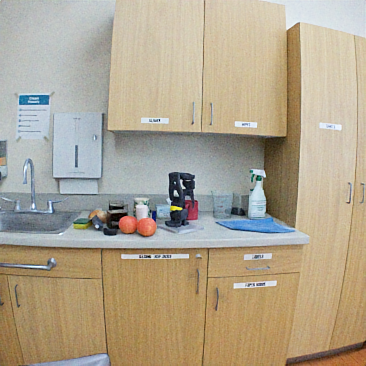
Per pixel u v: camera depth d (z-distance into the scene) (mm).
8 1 1689
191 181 1685
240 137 2004
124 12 1511
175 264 1414
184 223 1548
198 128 1632
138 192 1956
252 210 1772
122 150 1915
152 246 1350
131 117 1580
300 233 1495
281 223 1704
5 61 1745
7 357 1352
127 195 1930
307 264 1640
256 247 1457
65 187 1851
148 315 1424
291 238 1434
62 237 1311
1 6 1686
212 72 1609
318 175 1591
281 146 1780
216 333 1482
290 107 1656
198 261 1427
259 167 2043
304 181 1583
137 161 1935
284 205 1735
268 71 1648
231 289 1465
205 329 1471
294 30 1553
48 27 1761
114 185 1931
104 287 1382
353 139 1600
